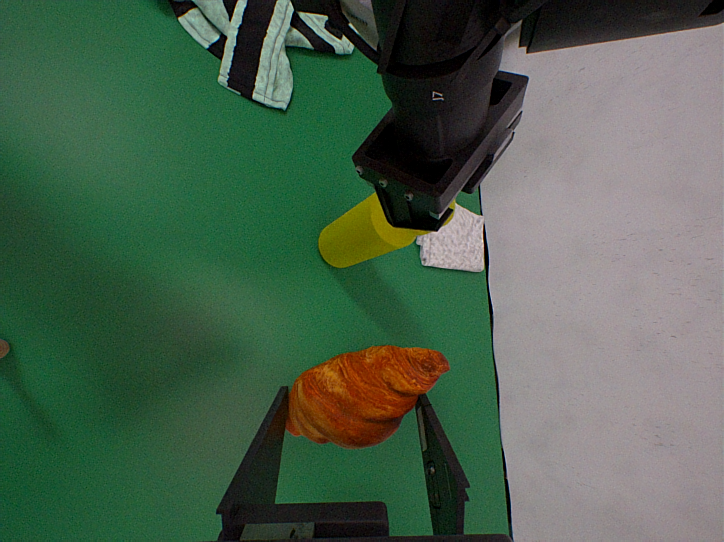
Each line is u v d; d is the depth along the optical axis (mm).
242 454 357
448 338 575
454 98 135
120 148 334
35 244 287
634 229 459
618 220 477
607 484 461
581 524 496
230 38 401
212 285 365
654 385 422
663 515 408
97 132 325
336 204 479
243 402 366
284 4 446
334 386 144
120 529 291
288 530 89
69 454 280
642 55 460
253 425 368
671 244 419
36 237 288
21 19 305
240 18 402
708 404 380
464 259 587
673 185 423
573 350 512
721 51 386
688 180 410
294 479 385
